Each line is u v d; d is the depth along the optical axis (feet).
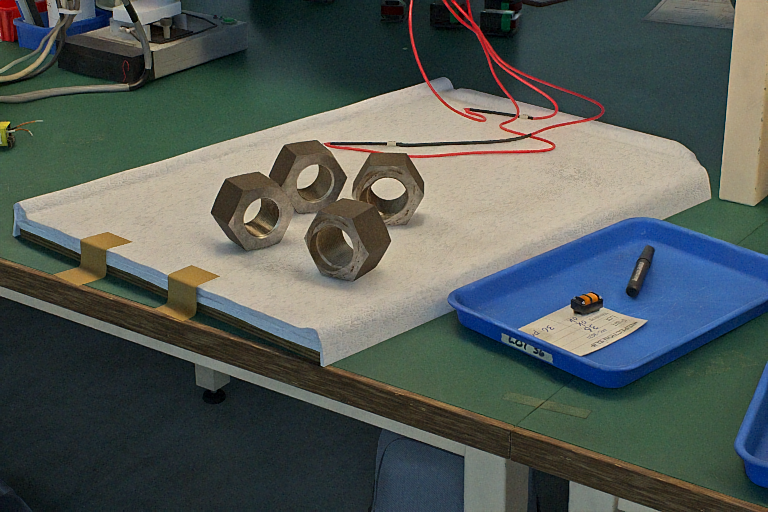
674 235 5.894
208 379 9.773
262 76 8.152
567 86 7.943
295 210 6.020
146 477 9.043
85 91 7.881
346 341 5.097
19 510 8.336
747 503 4.266
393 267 5.531
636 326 5.264
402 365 5.053
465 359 5.090
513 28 8.805
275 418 9.686
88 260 5.787
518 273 5.552
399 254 5.639
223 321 5.365
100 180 6.260
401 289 5.305
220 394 9.890
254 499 8.812
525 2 9.573
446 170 6.467
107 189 6.257
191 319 5.390
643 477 4.421
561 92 7.847
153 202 6.143
